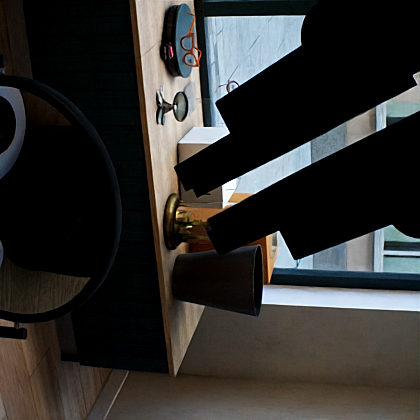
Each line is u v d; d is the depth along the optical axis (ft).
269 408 11.184
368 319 10.979
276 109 0.421
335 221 0.455
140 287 9.443
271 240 10.450
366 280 11.311
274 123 0.425
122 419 11.167
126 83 8.399
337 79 0.397
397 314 10.849
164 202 9.166
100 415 11.213
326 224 0.461
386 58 0.397
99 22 8.155
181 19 9.011
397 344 11.049
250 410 11.175
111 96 8.479
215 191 9.705
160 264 9.169
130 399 11.571
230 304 9.499
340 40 0.393
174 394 11.619
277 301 11.256
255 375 11.789
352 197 0.406
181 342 10.070
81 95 8.546
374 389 11.373
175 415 11.183
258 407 11.222
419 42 0.418
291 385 11.620
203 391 11.640
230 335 11.580
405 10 0.356
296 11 9.938
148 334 9.685
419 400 11.052
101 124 8.662
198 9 10.200
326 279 11.442
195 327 10.754
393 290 11.281
